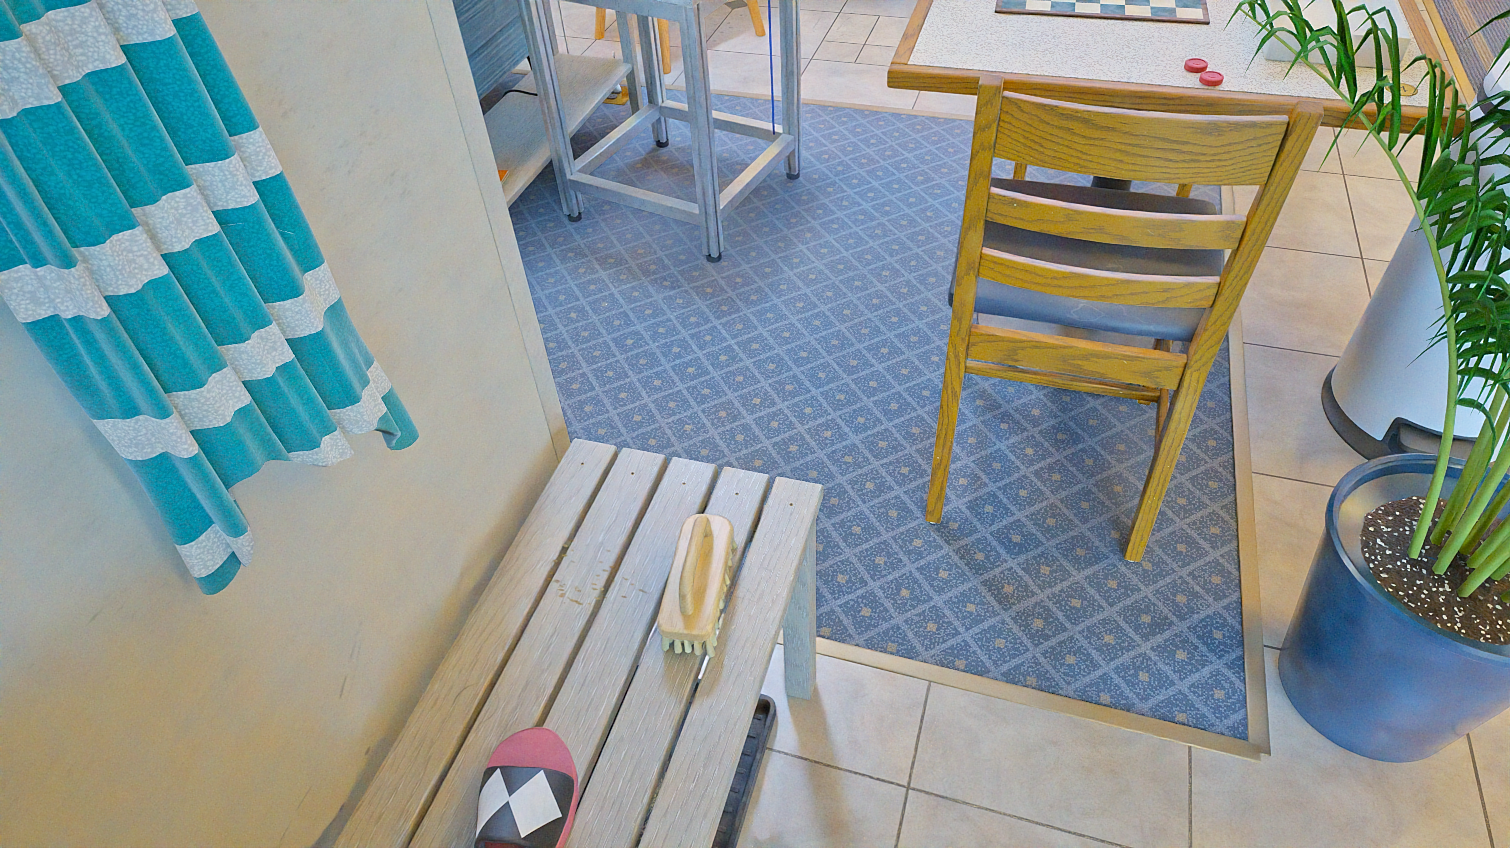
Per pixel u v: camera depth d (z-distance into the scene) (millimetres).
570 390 2087
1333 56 1398
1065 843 1358
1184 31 1511
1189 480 1827
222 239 635
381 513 1010
